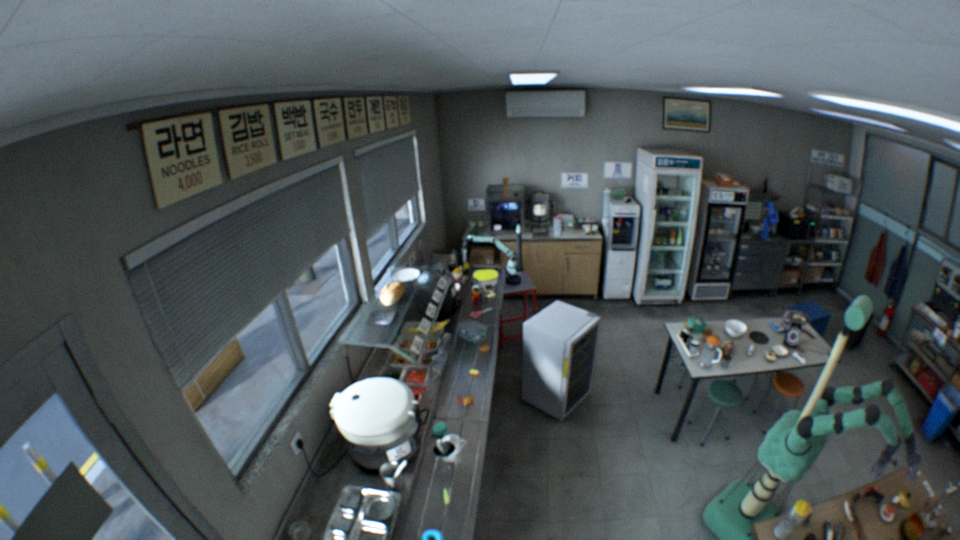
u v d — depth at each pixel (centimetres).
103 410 68.3
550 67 200.1
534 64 182.3
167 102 88.6
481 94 453.4
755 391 302.5
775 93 196.9
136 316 84.5
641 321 441.2
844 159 387.6
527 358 318.2
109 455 67.6
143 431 81.3
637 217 440.5
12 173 42.3
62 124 53.5
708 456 250.7
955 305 174.3
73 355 61.2
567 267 475.4
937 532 53.5
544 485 255.8
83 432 60.8
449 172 502.7
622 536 206.1
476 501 166.2
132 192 82.1
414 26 75.9
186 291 108.1
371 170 273.6
